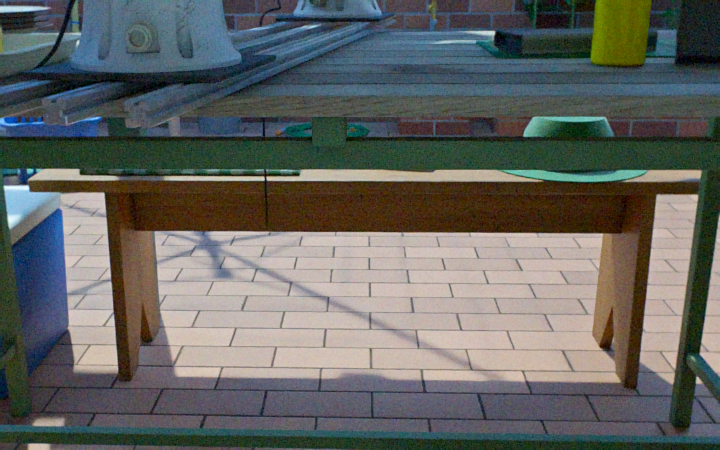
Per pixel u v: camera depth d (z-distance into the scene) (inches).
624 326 72.89
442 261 104.19
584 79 35.50
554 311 89.00
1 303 65.97
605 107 31.36
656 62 41.22
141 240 78.02
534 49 43.61
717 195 60.83
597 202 73.21
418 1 186.47
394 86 33.96
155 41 29.97
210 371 76.53
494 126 180.99
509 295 93.38
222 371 76.51
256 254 107.29
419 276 99.27
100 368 77.28
